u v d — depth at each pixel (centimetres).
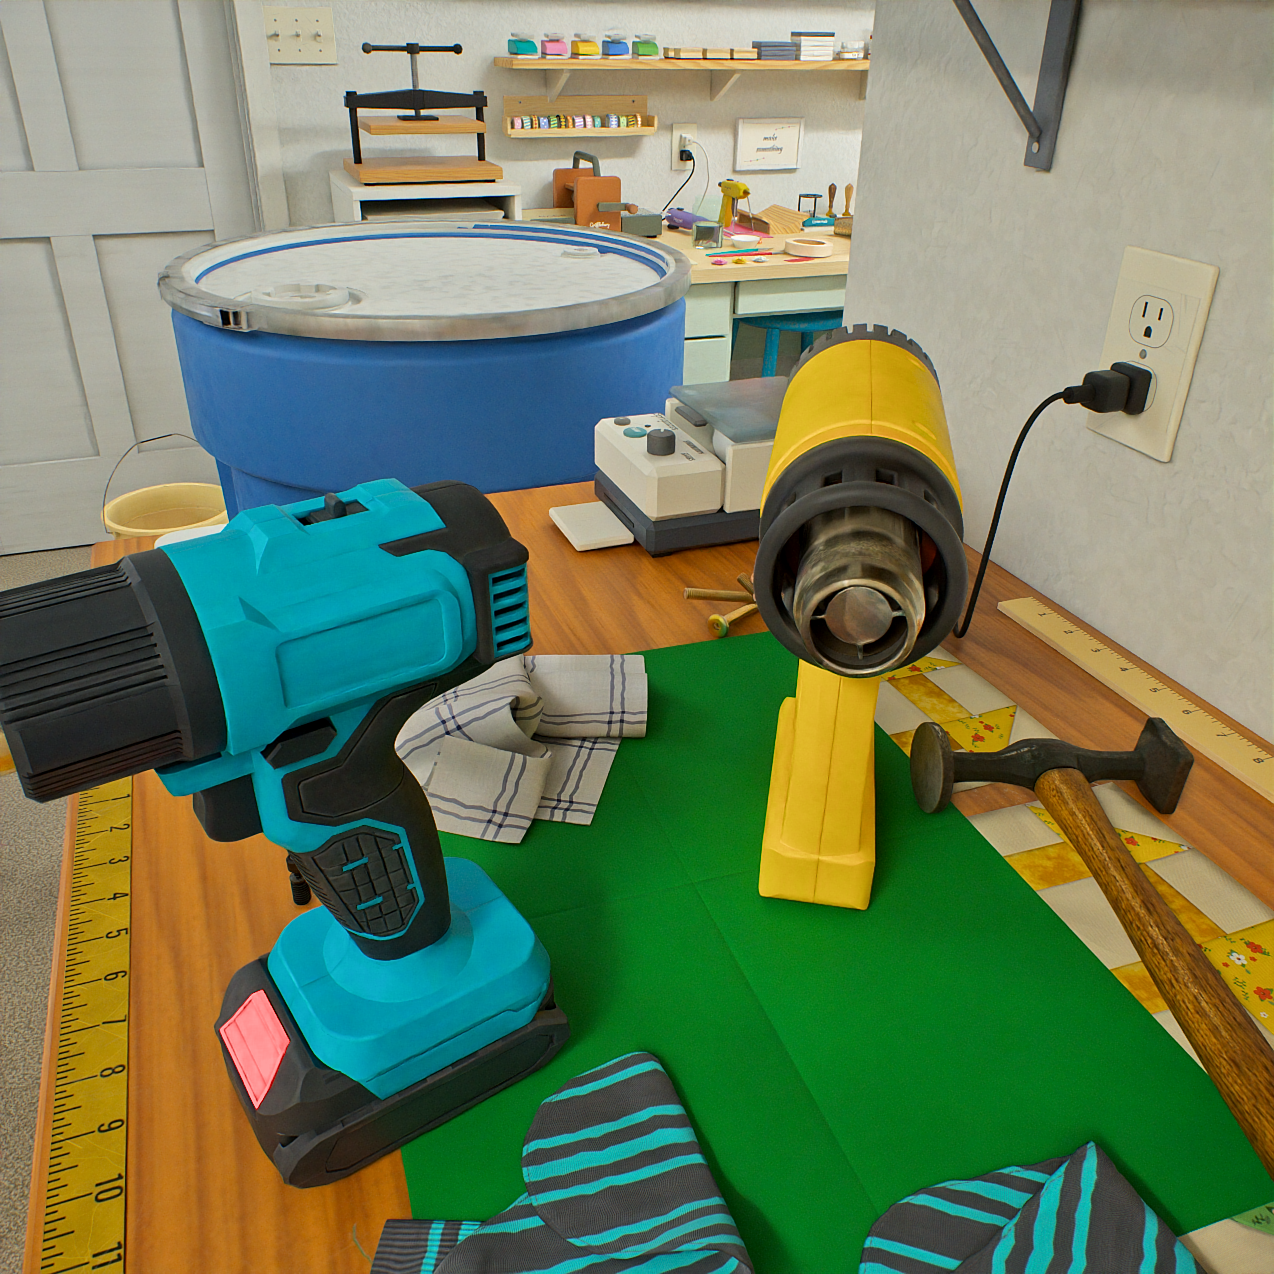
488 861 52.5
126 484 289.8
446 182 251.9
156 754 29.6
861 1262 35.7
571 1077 41.9
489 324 107.6
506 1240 35.6
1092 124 68.0
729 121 297.7
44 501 284.4
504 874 51.7
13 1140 139.9
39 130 248.3
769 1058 42.8
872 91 88.4
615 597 76.8
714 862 52.7
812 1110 40.8
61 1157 38.6
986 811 56.6
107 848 52.8
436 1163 38.7
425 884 37.5
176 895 50.2
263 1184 38.0
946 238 82.8
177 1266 35.4
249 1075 37.9
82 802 55.8
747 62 275.5
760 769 59.3
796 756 46.6
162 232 267.5
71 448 282.2
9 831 192.1
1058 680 68.1
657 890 51.0
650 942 48.1
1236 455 62.2
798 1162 39.0
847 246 276.7
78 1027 43.5
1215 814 56.8
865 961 47.3
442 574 32.0
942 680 67.7
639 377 121.3
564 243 153.1
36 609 27.9
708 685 66.7
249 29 247.8
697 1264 34.7
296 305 117.1
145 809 55.6
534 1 267.3
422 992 38.2
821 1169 38.7
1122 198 66.7
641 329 119.7
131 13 245.7
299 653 29.9
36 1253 35.7
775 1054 43.0
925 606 37.8
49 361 271.4
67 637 27.4
